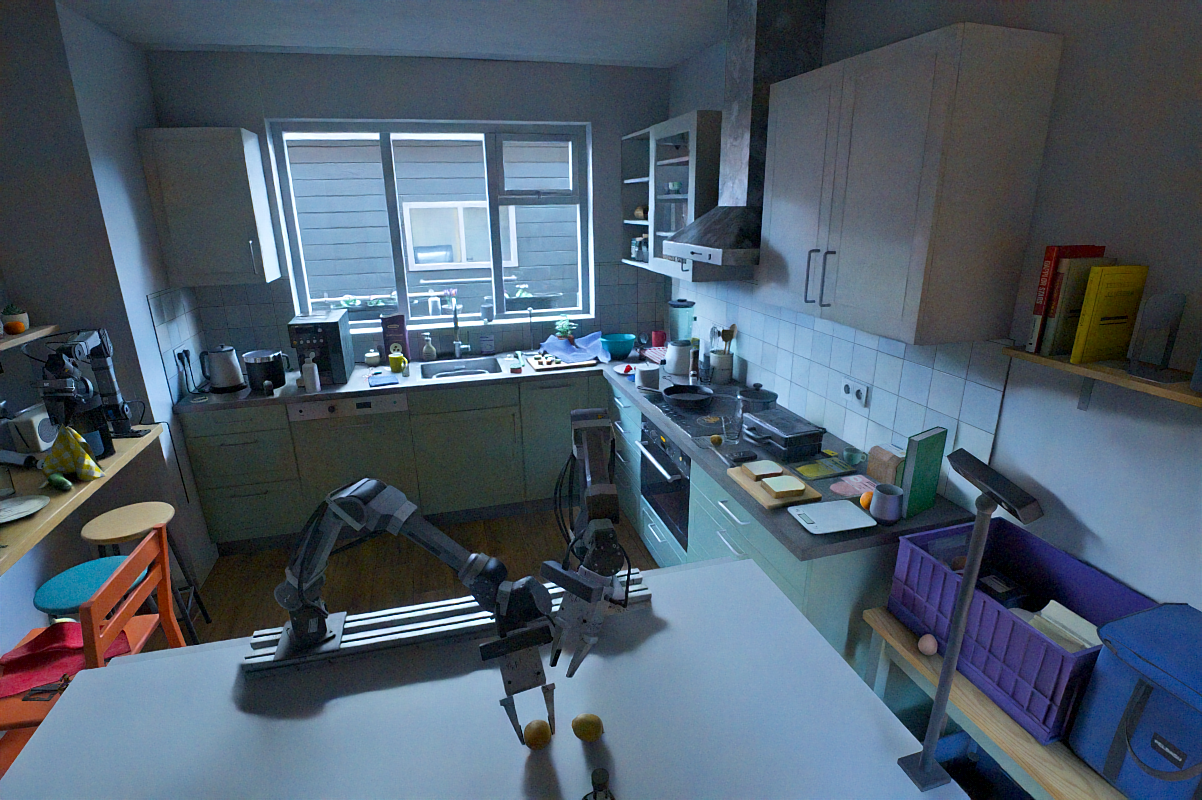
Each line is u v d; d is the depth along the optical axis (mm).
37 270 2378
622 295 3963
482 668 1229
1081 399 1446
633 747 1043
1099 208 1362
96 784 964
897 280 1573
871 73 1576
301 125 3274
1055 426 1524
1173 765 986
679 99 3517
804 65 2239
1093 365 1274
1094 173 1363
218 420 2974
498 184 3660
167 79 2945
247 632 2660
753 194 2336
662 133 2985
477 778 987
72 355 2084
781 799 944
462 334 3751
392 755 1030
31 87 2194
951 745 1793
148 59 2897
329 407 3092
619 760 1019
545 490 3605
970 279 1528
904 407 2028
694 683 1184
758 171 2313
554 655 1071
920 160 1455
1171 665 991
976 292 1546
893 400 2076
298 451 3131
